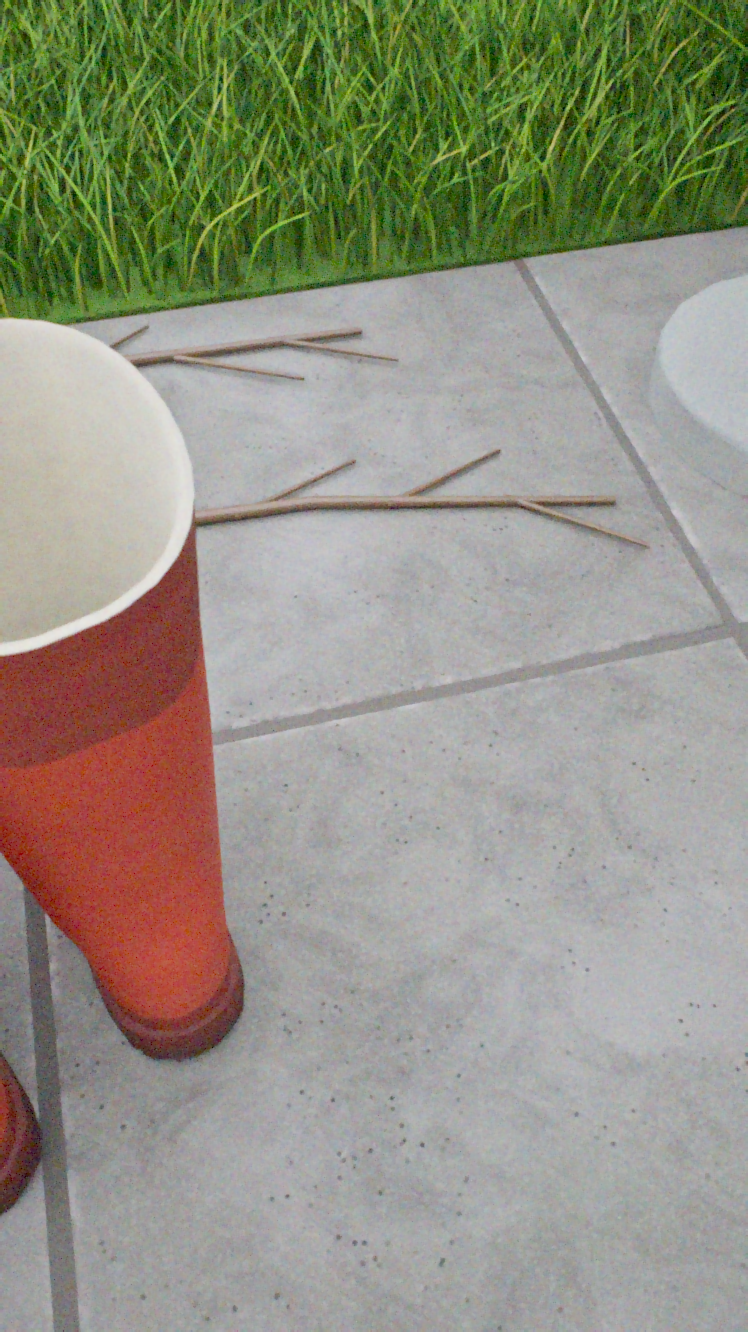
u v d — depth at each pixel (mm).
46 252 894
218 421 853
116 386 348
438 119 1021
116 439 367
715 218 1023
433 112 1072
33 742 318
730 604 745
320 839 633
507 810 645
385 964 588
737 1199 519
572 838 635
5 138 1096
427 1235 509
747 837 636
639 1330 486
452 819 641
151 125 988
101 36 1087
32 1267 501
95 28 1082
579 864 624
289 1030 566
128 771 353
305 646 719
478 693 697
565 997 578
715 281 972
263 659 712
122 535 404
